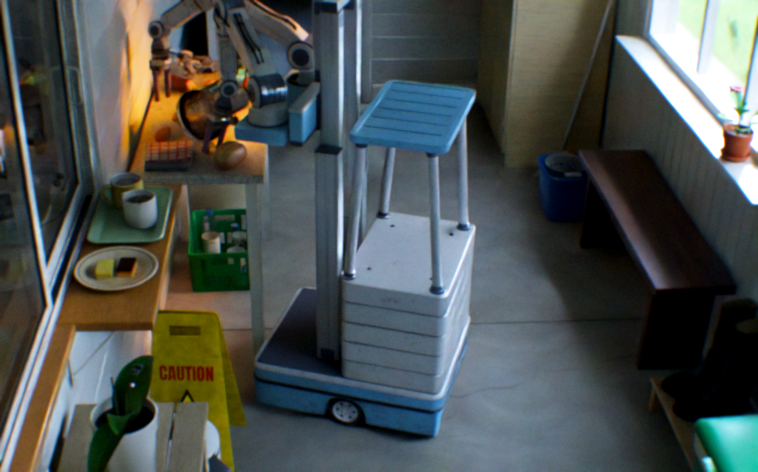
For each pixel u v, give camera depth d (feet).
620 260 15.646
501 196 17.422
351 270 11.215
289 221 16.568
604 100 18.019
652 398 12.398
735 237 12.533
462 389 12.874
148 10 13.553
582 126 18.075
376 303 11.223
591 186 15.407
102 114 10.309
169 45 11.926
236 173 11.537
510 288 14.923
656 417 12.405
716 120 12.929
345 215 12.109
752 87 12.337
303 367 12.024
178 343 10.753
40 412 7.153
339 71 10.514
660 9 15.259
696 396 11.813
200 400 10.918
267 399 12.277
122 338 11.232
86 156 9.808
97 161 9.907
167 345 10.759
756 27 12.012
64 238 9.121
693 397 11.811
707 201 13.425
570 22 17.085
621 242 15.942
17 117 7.277
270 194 17.370
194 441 8.032
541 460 11.736
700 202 13.678
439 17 20.094
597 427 12.245
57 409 8.132
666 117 14.901
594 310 14.446
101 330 8.169
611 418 12.391
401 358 11.495
